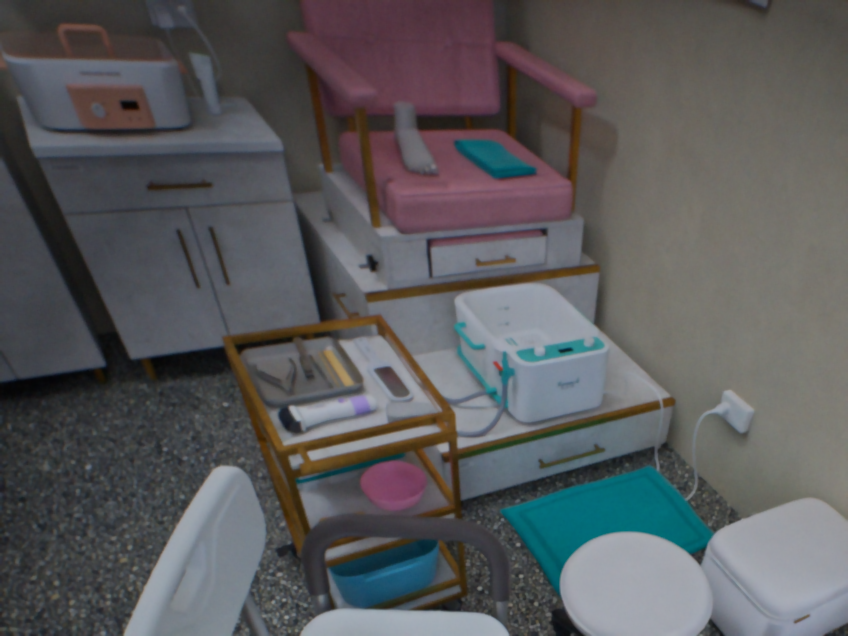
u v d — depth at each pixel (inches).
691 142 68.14
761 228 64.43
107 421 77.09
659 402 81.86
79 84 62.48
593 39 75.09
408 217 69.48
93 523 66.98
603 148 80.18
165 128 69.20
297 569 66.87
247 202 74.19
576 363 71.64
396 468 56.97
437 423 47.31
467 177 72.91
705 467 84.97
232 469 33.01
